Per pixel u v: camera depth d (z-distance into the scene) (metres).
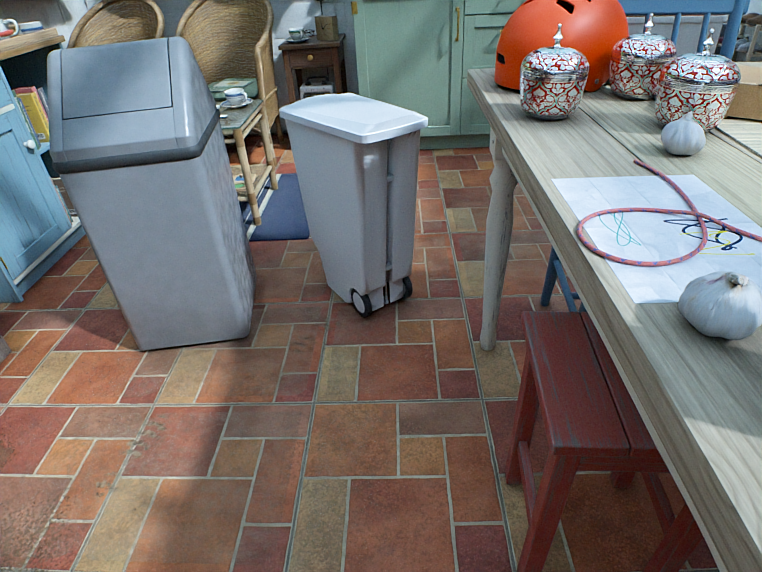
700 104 0.615
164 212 1.218
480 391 1.284
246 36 2.775
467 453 1.127
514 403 1.241
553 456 0.657
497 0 2.310
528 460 0.923
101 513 1.043
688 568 0.884
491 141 1.073
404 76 2.538
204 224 1.253
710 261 0.397
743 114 0.684
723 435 0.258
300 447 1.166
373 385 1.320
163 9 2.783
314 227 1.593
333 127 1.200
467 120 2.659
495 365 1.357
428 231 2.010
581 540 0.943
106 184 1.155
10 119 1.704
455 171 2.523
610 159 0.591
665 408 0.289
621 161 0.584
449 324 1.514
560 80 0.674
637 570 0.888
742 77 0.695
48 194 1.900
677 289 0.368
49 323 1.628
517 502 1.019
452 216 2.109
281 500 1.053
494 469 1.089
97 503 1.063
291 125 1.419
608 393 0.668
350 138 1.161
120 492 1.084
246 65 2.966
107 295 1.750
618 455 0.604
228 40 2.788
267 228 2.097
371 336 1.487
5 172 1.689
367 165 1.210
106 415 1.277
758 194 0.495
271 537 0.985
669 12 1.074
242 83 2.619
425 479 1.077
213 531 1.000
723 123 0.679
